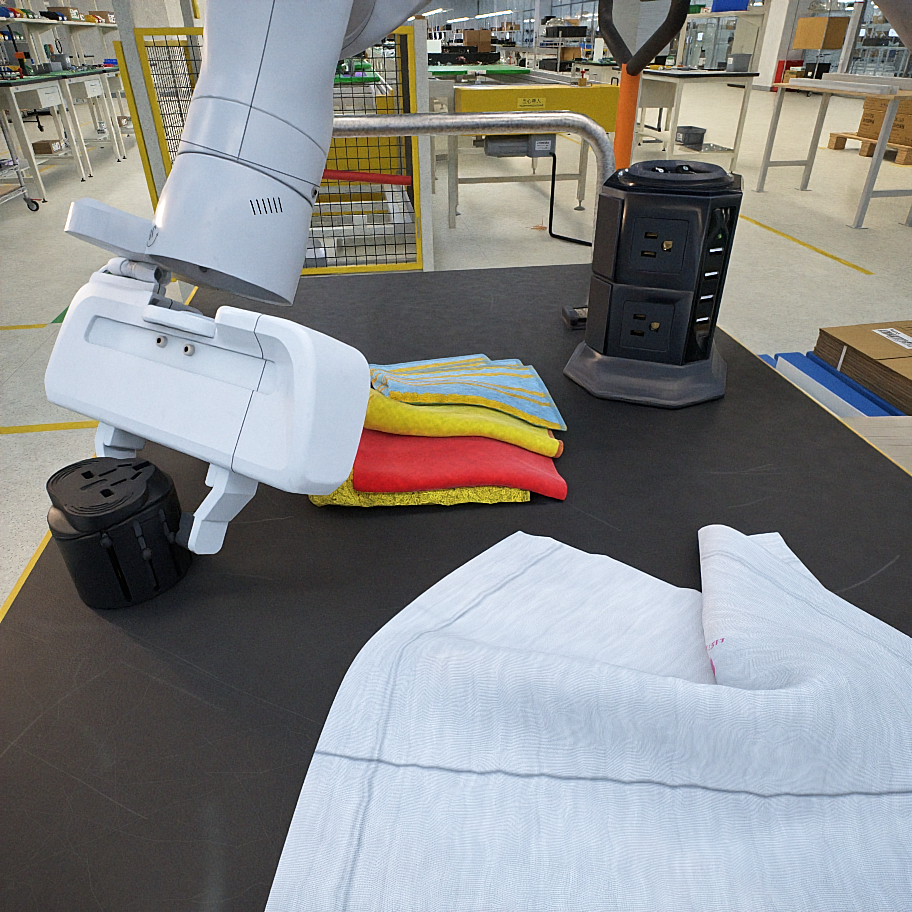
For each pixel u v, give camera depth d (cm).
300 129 32.5
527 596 33.5
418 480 39.4
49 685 29.6
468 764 25.6
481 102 371.1
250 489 33.5
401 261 310.8
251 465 30.4
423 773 25.5
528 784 25.0
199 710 28.4
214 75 31.5
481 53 692.5
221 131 31.3
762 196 509.9
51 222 454.0
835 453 45.5
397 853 23.0
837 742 22.7
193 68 356.1
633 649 30.5
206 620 32.8
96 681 29.8
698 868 22.5
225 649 31.3
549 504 40.8
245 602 33.9
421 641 28.9
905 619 32.5
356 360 32.0
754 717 22.1
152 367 34.0
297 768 26.1
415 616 32.2
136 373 34.5
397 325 66.3
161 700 28.9
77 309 37.2
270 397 30.3
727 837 23.3
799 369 210.6
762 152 700.7
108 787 25.5
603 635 31.3
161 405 33.4
